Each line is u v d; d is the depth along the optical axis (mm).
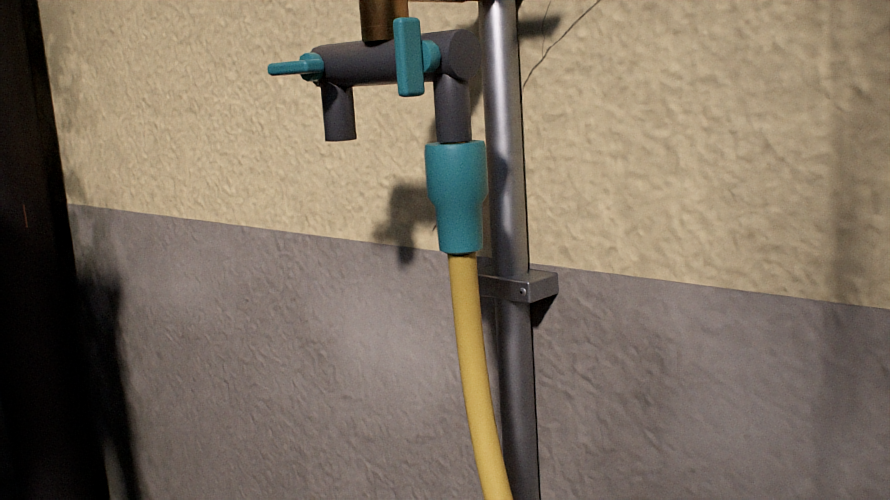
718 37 514
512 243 621
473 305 530
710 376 556
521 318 632
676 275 562
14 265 1150
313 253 833
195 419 1065
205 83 915
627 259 586
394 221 745
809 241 498
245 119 875
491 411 539
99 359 1239
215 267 966
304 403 890
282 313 889
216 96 905
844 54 466
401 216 738
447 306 716
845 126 473
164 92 978
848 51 465
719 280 542
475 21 642
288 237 857
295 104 813
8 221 1140
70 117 1164
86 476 1249
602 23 567
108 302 1182
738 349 539
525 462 653
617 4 557
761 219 515
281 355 904
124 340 1168
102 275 1180
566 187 611
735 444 553
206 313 999
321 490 897
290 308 877
